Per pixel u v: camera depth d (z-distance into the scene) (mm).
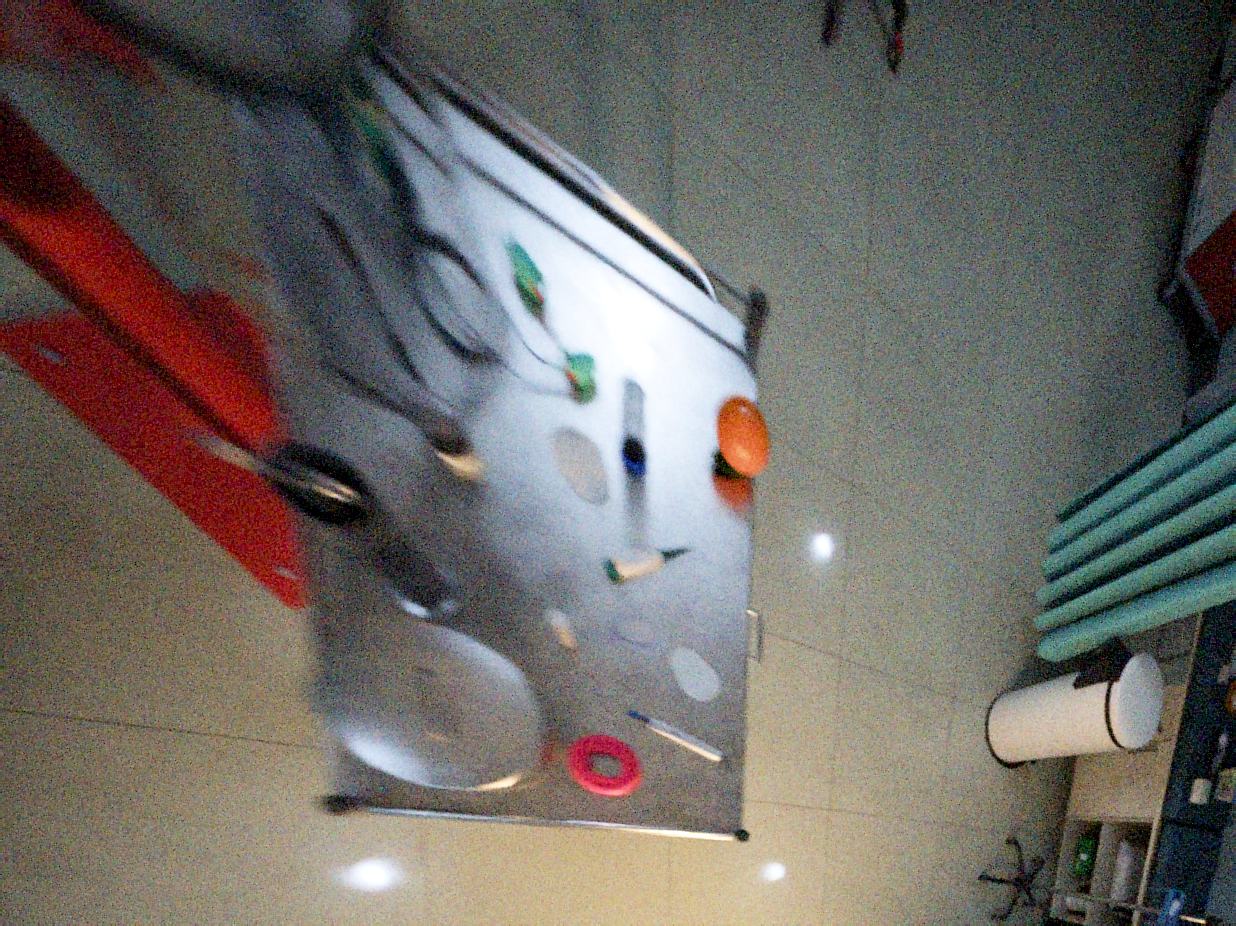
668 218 1111
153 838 886
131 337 601
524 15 926
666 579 597
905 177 1390
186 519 833
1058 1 1541
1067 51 1597
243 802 937
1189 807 1933
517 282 470
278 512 879
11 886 813
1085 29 1618
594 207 521
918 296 1488
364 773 483
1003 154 1547
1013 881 2238
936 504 1686
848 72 1253
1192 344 2264
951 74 1402
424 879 1117
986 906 2335
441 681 407
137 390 774
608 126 1023
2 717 775
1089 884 2645
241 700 909
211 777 909
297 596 912
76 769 824
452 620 495
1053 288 1772
